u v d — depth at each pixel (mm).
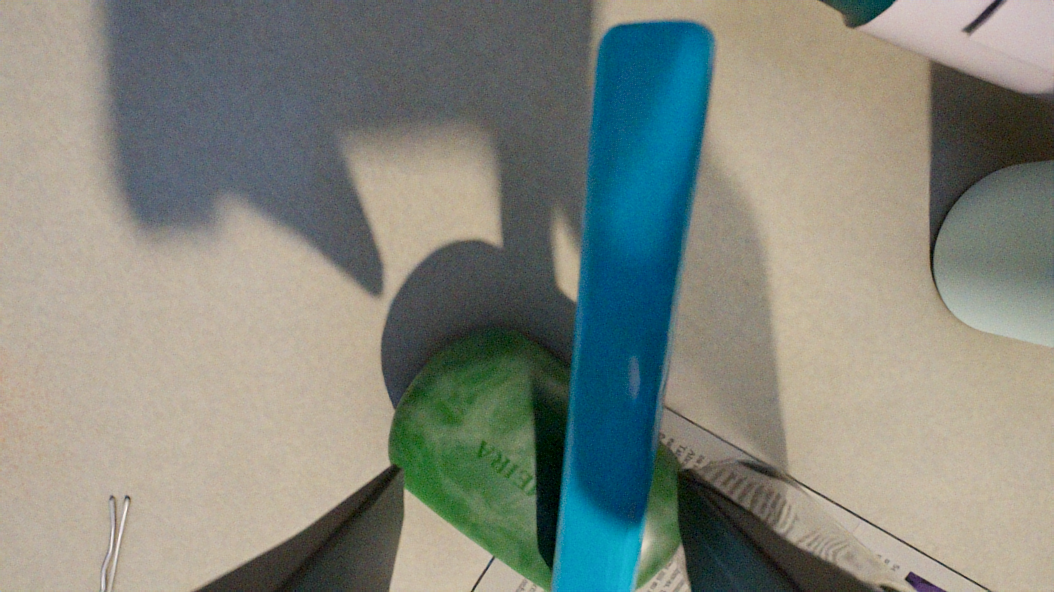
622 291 61
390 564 84
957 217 119
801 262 124
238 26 110
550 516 106
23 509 127
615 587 86
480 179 117
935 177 121
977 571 141
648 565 108
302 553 60
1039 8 80
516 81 114
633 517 78
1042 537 140
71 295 118
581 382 72
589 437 75
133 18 108
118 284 118
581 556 87
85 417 123
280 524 130
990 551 140
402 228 118
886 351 129
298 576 56
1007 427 134
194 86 111
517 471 104
